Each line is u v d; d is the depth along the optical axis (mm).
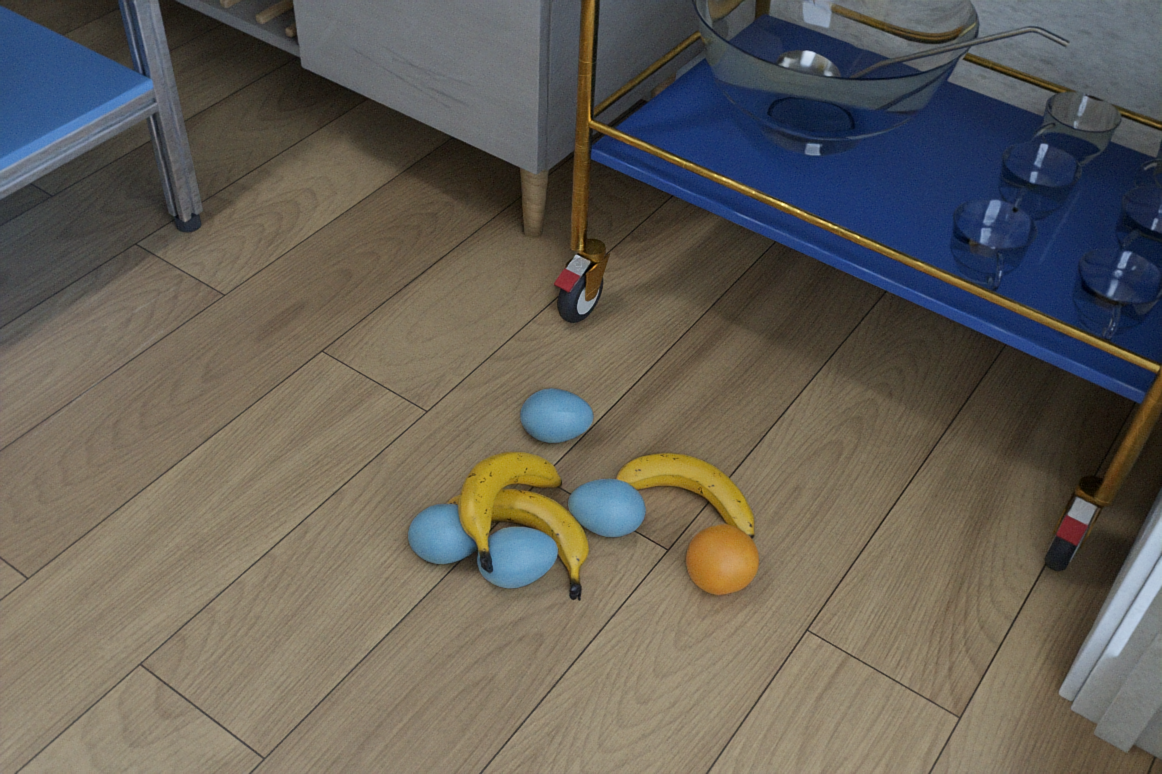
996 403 1451
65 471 1318
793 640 1209
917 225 1296
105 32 1940
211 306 1508
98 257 1563
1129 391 1142
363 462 1345
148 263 1559
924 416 1431
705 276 1589
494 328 1503
